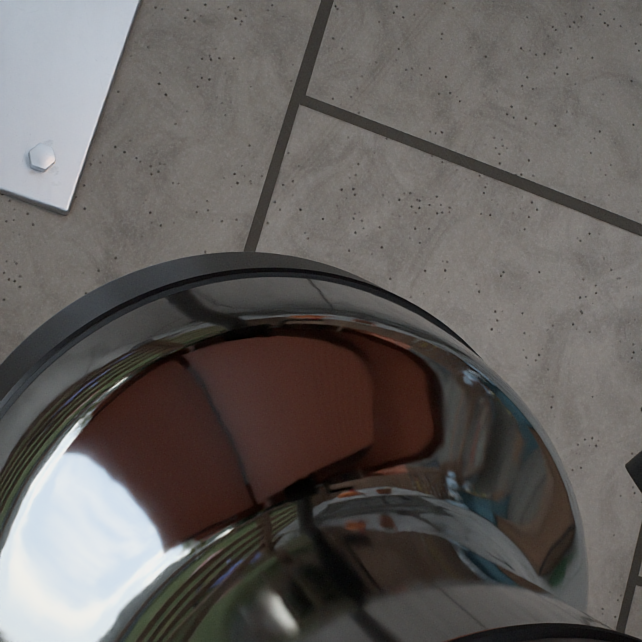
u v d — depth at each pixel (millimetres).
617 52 1265
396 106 1194
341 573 81
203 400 95
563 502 107
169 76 1140
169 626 88
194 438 94
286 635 76
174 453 93
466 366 104
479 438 101
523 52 1237
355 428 96
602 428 1210
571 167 1235
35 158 1078
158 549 91
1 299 1077
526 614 71
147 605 90
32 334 113
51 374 103
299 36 1177
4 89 1089
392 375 99
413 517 90
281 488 92
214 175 1140
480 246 1199
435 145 1200
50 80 1101
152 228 1119
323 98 1176
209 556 89
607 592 1192
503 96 1225
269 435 94
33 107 1094
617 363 1222
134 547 92
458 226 1196
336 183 1169
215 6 1159
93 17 1117
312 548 85
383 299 110
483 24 1229
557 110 1239
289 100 1167
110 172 1115
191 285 107
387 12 1204
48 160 1081
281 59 1170
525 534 101
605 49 1262
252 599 83
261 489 92
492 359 1189
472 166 1208
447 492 96
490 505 99
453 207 1196
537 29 1244
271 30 1170
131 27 1127
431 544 85
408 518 90
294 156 1161
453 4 1223
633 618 1195
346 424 96
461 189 1201
